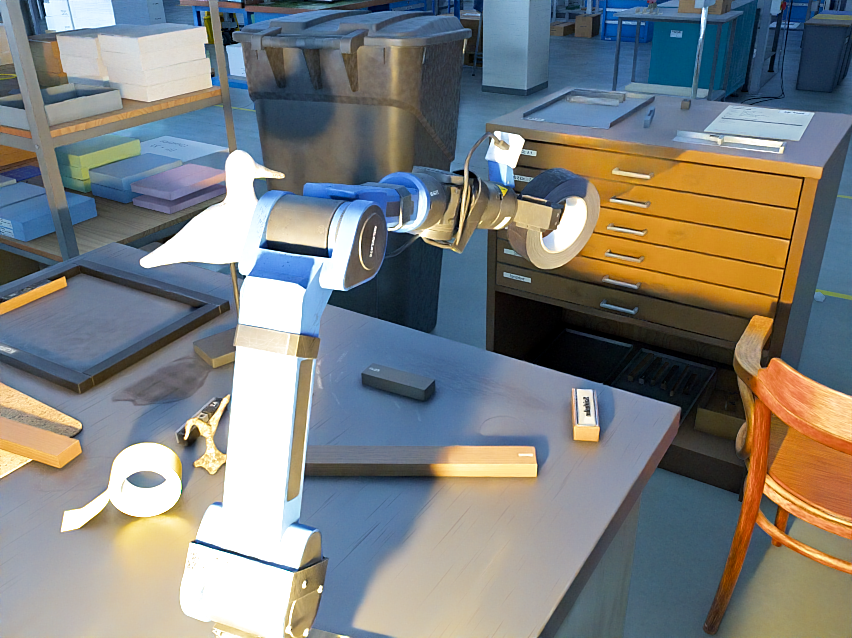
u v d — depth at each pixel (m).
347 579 0.811
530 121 2.187
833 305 3.299
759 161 1.829
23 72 2.328
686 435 2.316
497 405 1.088
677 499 2.247
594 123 2.143
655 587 1.960
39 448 0.984
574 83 7.505
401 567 0.824
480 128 6.054
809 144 1.925
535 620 0.759
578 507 0.900
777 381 1.464
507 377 1.152
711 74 5.580
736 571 1.744
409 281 2.750
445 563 0.828
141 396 1.126
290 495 0.594
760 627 1.845
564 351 2.762
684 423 2.370
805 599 1.917
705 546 2.081
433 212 0.782
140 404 1.106
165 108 2.790
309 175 2.631
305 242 0.602
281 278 0.572
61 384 1.151
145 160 3.280
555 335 2.870
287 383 0.571
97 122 2.578
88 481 0.960
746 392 1.607
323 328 1.298
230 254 1.135
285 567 0.584
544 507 0.902
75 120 2.569
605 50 9.160
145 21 8.607
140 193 3.044
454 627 0.754
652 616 1.880
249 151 5.605
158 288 1.410
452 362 1.193
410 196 0.734
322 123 2.537
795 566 2.012
